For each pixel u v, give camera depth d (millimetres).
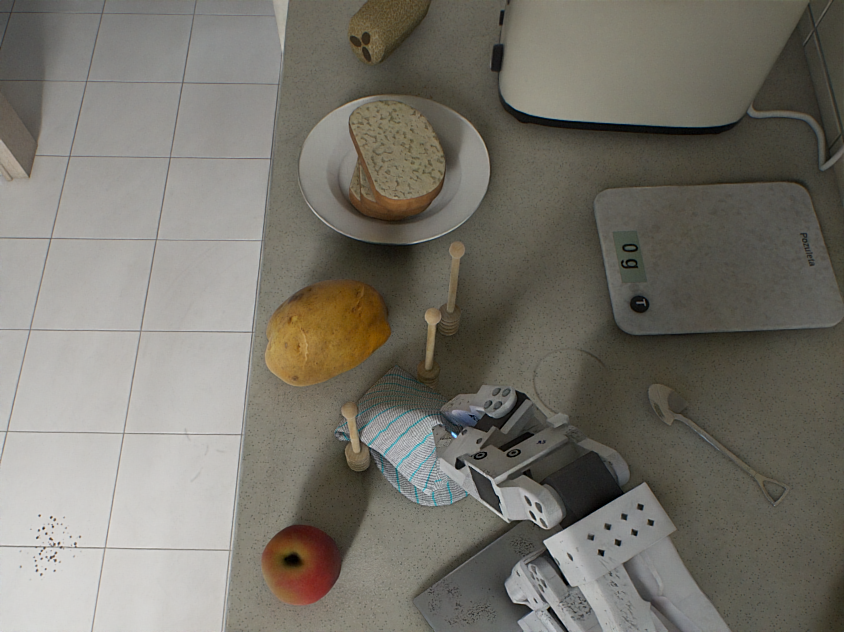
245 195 1724
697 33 529
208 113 1814
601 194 588
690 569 497
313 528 460
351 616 485
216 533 1431
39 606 1379
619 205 584
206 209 1709
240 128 1797
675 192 589
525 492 303
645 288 556
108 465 1481
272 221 599
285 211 602
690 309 550
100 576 1401
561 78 577
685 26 524
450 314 537
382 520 509
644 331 543
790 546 503
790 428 535
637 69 562
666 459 526
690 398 543
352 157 617
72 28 1916
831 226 600
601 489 295
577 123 619
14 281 1636
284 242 591
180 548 1421
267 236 593
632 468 523
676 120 608
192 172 1748
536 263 585
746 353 557
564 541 287
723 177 617
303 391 543
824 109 642
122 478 1471
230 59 1880
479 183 593
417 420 445
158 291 1628
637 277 559
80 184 1734
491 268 583
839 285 579
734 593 492
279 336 488
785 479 521
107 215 1702
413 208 561
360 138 568
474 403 383
